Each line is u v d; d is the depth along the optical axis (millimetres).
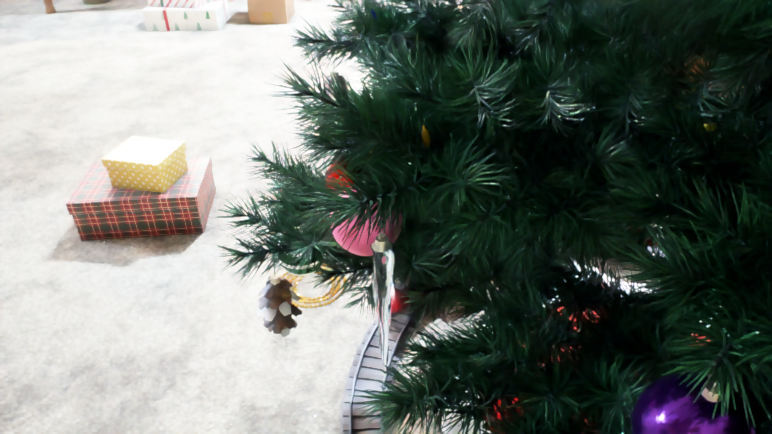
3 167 1598
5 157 1648
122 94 2041
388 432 882
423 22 681
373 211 391
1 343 1045
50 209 1418
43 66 2295
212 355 1017
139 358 1013
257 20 2765
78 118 1871
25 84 2130
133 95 2034
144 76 2190
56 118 1873
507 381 467
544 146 507
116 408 925
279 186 665
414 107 462
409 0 662
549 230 448
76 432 888
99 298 1144
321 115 429
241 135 1758
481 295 553
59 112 1913
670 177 427
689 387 319
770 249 337
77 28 2735
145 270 1217
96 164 1398
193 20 2663
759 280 328
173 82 2136
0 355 1021
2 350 1031
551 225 419
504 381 467
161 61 2333
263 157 672
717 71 479
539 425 427
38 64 2315
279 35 2617
